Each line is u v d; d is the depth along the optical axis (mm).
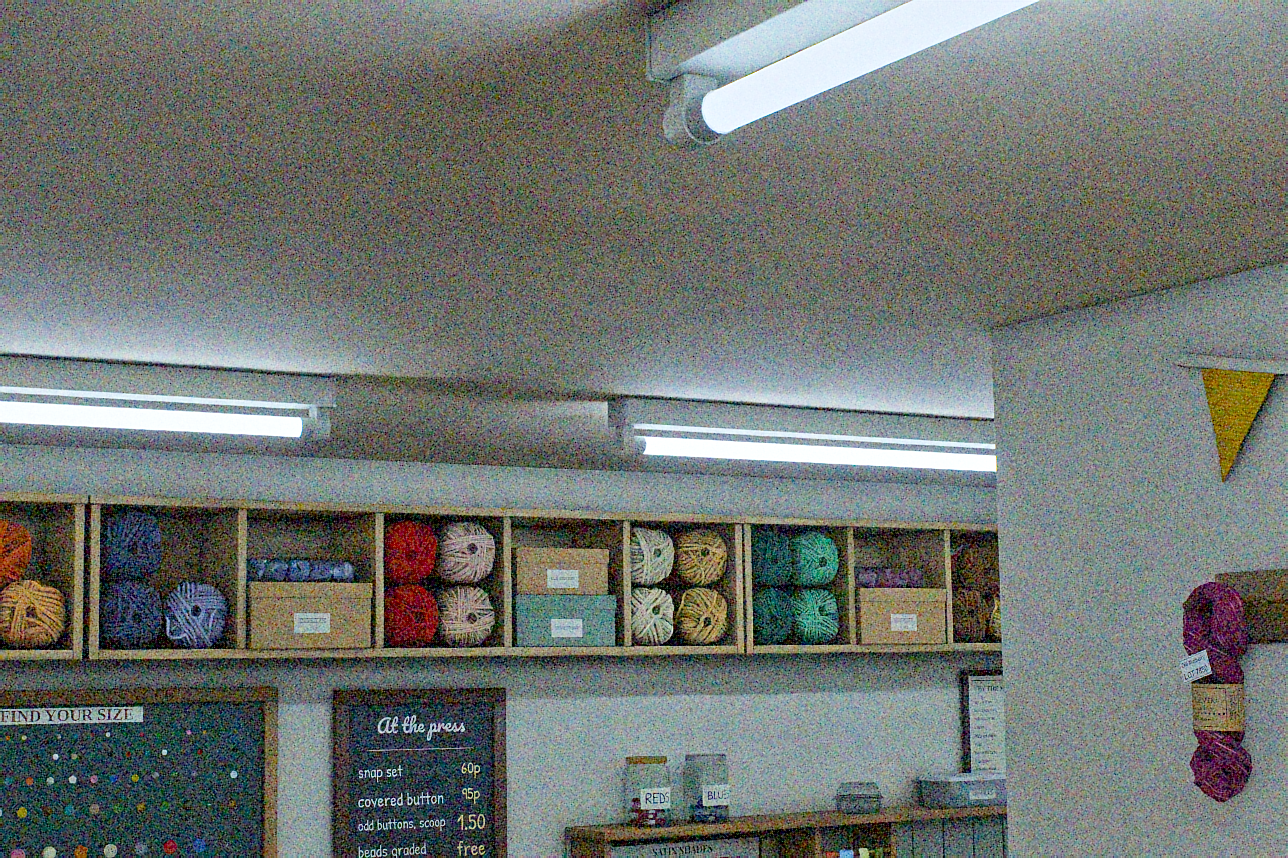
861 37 1223
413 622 4092
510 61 1519
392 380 3159
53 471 3969
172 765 4020
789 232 2132
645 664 4630
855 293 2485
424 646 4339
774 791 4777
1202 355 2413
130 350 2828
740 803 4723
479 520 4318
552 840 4456
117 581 3893
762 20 1292
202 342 2771
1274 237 2189
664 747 4632
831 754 4874
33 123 1663
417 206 1986
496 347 2855
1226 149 1809
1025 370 2702
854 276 2377
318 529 4241
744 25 1310
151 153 1766
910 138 1758
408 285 2389
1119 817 2512
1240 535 2366
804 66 1274
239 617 3895
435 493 4399
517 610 4218
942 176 1897
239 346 2810
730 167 1852
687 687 4682
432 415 3594
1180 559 2446
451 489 4421
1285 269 2327
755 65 1384
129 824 3962
